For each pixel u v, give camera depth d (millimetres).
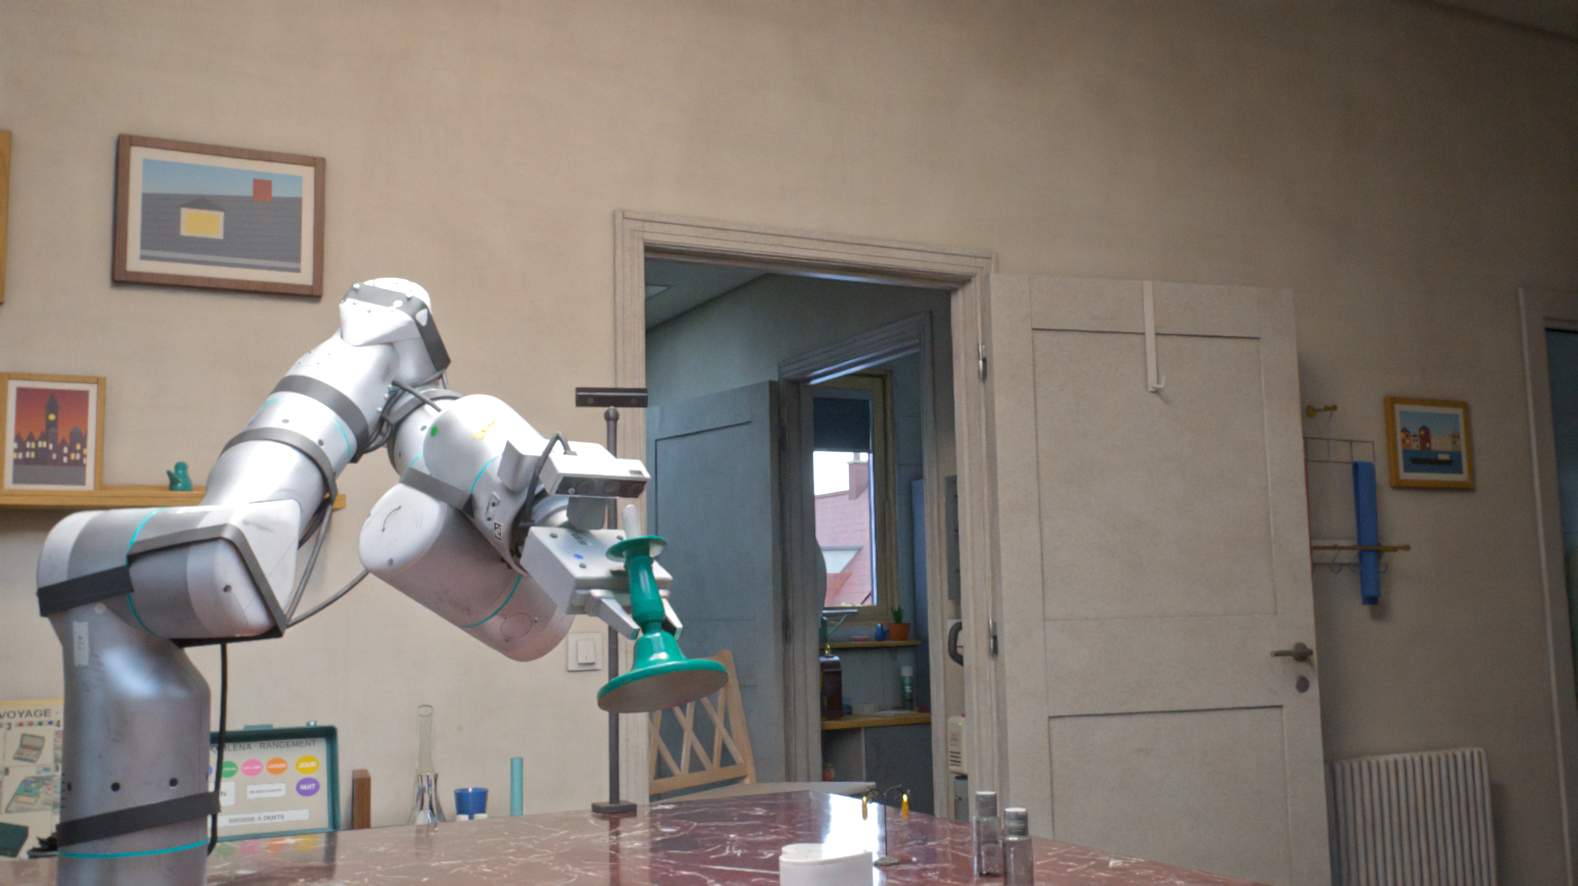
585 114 3389
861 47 3768
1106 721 3722
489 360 3215
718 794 4604
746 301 5865
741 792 4630
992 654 3704
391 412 1582
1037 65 4032
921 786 6066
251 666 2915
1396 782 4197
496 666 3142
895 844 2019
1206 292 3958
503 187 3276
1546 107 5061
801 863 1647
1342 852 4070
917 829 2149
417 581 1290
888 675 6460
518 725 3149
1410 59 4759
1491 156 4892
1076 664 3707
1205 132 4296
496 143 3281
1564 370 6016
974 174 3888
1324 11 4596
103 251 2879
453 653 3103
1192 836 3755
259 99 3052
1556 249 4994
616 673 2444
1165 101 4237
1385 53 4706
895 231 3750
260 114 3049
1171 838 3736
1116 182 4114
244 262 2983
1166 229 4181
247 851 2078
